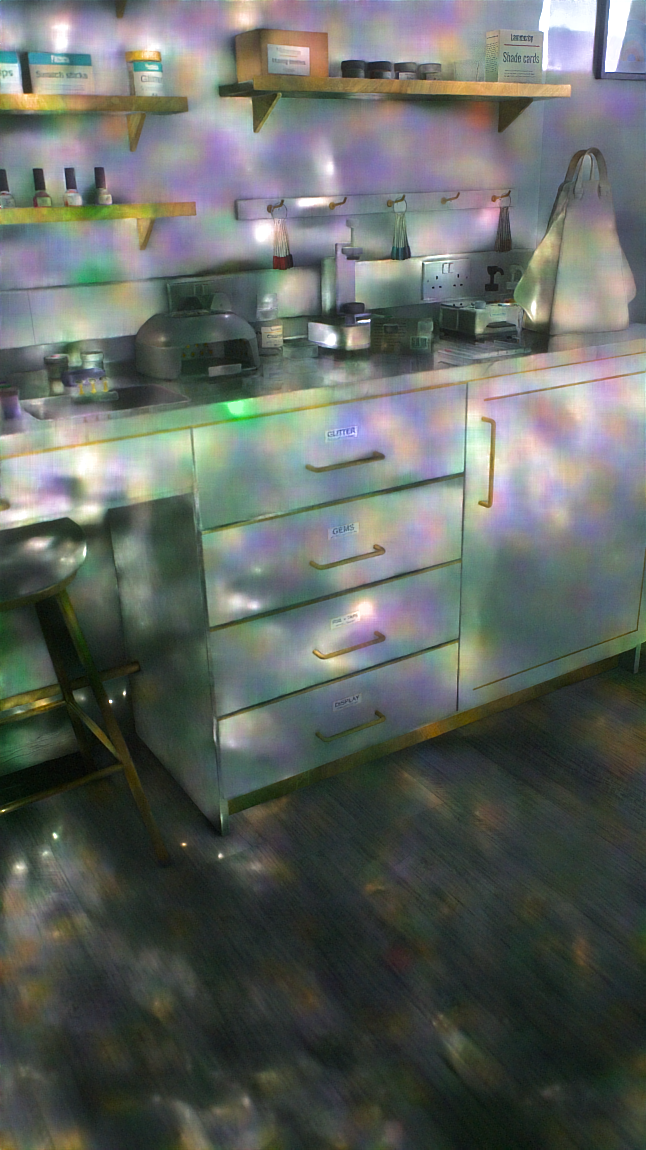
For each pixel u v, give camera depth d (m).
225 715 1.824
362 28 2.046
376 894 1.770
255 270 2.078
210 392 1.655
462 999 1.537
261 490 1.700
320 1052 1.451
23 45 1.716
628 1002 1.522
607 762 2.145
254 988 1.571
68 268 1.884
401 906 1.738
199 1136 1.329
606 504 2.211
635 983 1.557
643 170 2.636
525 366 1.904
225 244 2.040
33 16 1.710
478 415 1.915
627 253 2.705
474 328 2.078
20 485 1.466
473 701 2.187
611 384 2.090
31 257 1.840
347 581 1.874
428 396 1.832
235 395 1.625
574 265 2.095
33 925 1.721
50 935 1.697
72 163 1.825
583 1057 1.429
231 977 1.594
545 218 2.507
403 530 1.908
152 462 1.571
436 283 2.292
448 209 2.312
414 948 1.642
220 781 1.878
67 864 1.874
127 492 1.565
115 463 1.537
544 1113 1.346
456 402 1.873
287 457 1.707
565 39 2.358
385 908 1.735
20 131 1.759
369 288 2.207
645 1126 1.323
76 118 1.803
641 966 1.590
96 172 1.798
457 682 2.144
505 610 2.145
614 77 2.456
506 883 1.787
